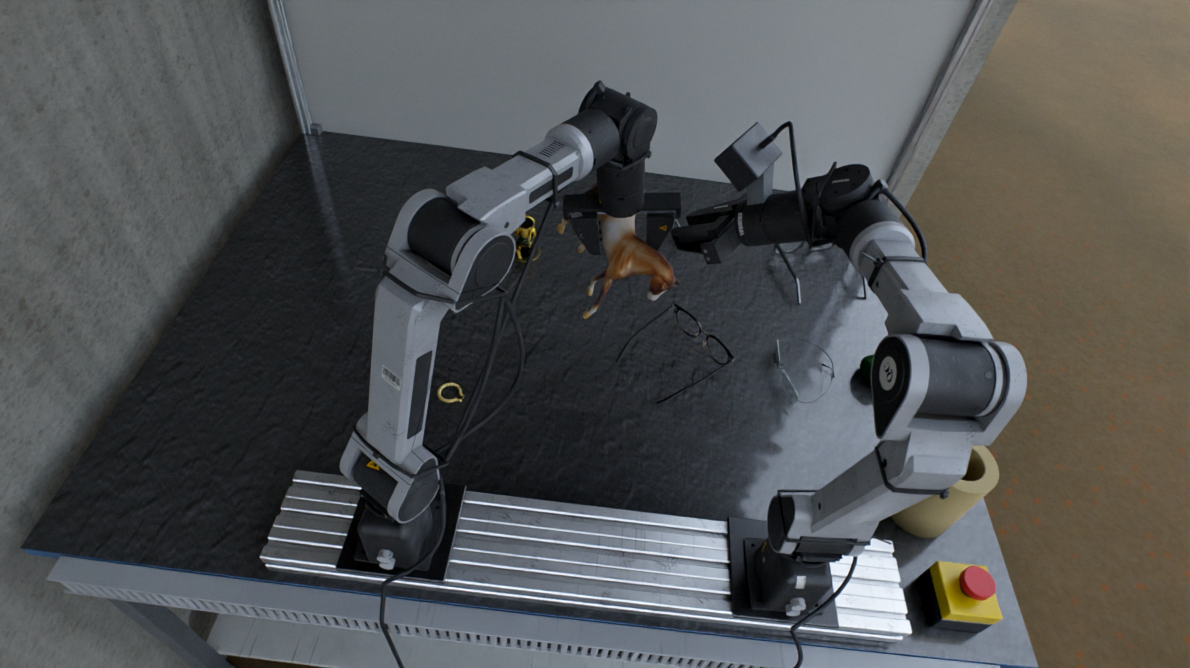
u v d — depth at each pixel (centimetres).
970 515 95.7
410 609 79.9
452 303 56.9
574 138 65.3
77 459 93.7
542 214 131.2
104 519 82.9
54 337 86.9
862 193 66.1
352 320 108.5
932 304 52.3
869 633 81.4
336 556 78.9
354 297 111.9
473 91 133.0
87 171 89.0
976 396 48.7
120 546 80.9
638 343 111.3
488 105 135.1
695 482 95.0
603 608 81.1
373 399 65.0
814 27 118.4
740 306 119.6
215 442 91.6
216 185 120.2
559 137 66.3
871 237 61.1
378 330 59.9
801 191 70.8
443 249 57.2
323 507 82.8
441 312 59.4
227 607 79.8
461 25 123.2
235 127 123.9
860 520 63.4
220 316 106.3
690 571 82.0
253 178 132.8
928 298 53.0
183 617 126.3
